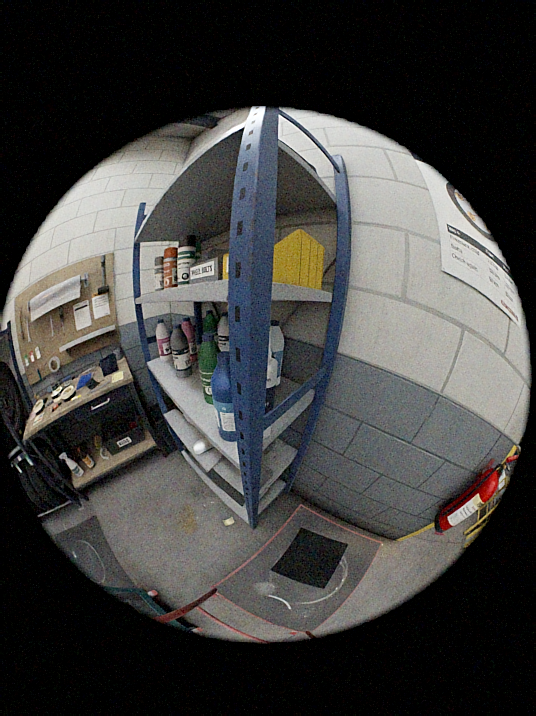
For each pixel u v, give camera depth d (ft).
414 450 1.326
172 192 0.651
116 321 3.130
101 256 1.913
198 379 2.203
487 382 0.497
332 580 1.033
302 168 0.471
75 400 1.764
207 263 1.056
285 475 3.381
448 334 0.815
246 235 0.418
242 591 0.959
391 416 1.487
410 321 1.078
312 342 1.897
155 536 1.920
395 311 1.151
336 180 0.706
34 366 1.111
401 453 1.466
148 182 1.446
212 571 1.518
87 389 2.127
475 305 0.459
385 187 0.499
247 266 0.469
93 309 2.437
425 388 1.137
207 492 3.338
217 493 3.098
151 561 1.262
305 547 1.815
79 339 2.179
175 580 1.031
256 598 0.822
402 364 1.266
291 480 3.047
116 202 1.243
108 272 2.363
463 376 0.763
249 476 1.104
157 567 1.180
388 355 1.347
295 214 1.308
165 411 3.306
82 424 2.818
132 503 2.457
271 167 0.271
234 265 0.501
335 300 1.408
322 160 0.622
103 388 2.244
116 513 1.975
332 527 2.128
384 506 1.777
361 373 1.616
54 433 1.819
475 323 0.523
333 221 1.118
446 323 0.800
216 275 1.045
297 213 1.288
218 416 1.213
